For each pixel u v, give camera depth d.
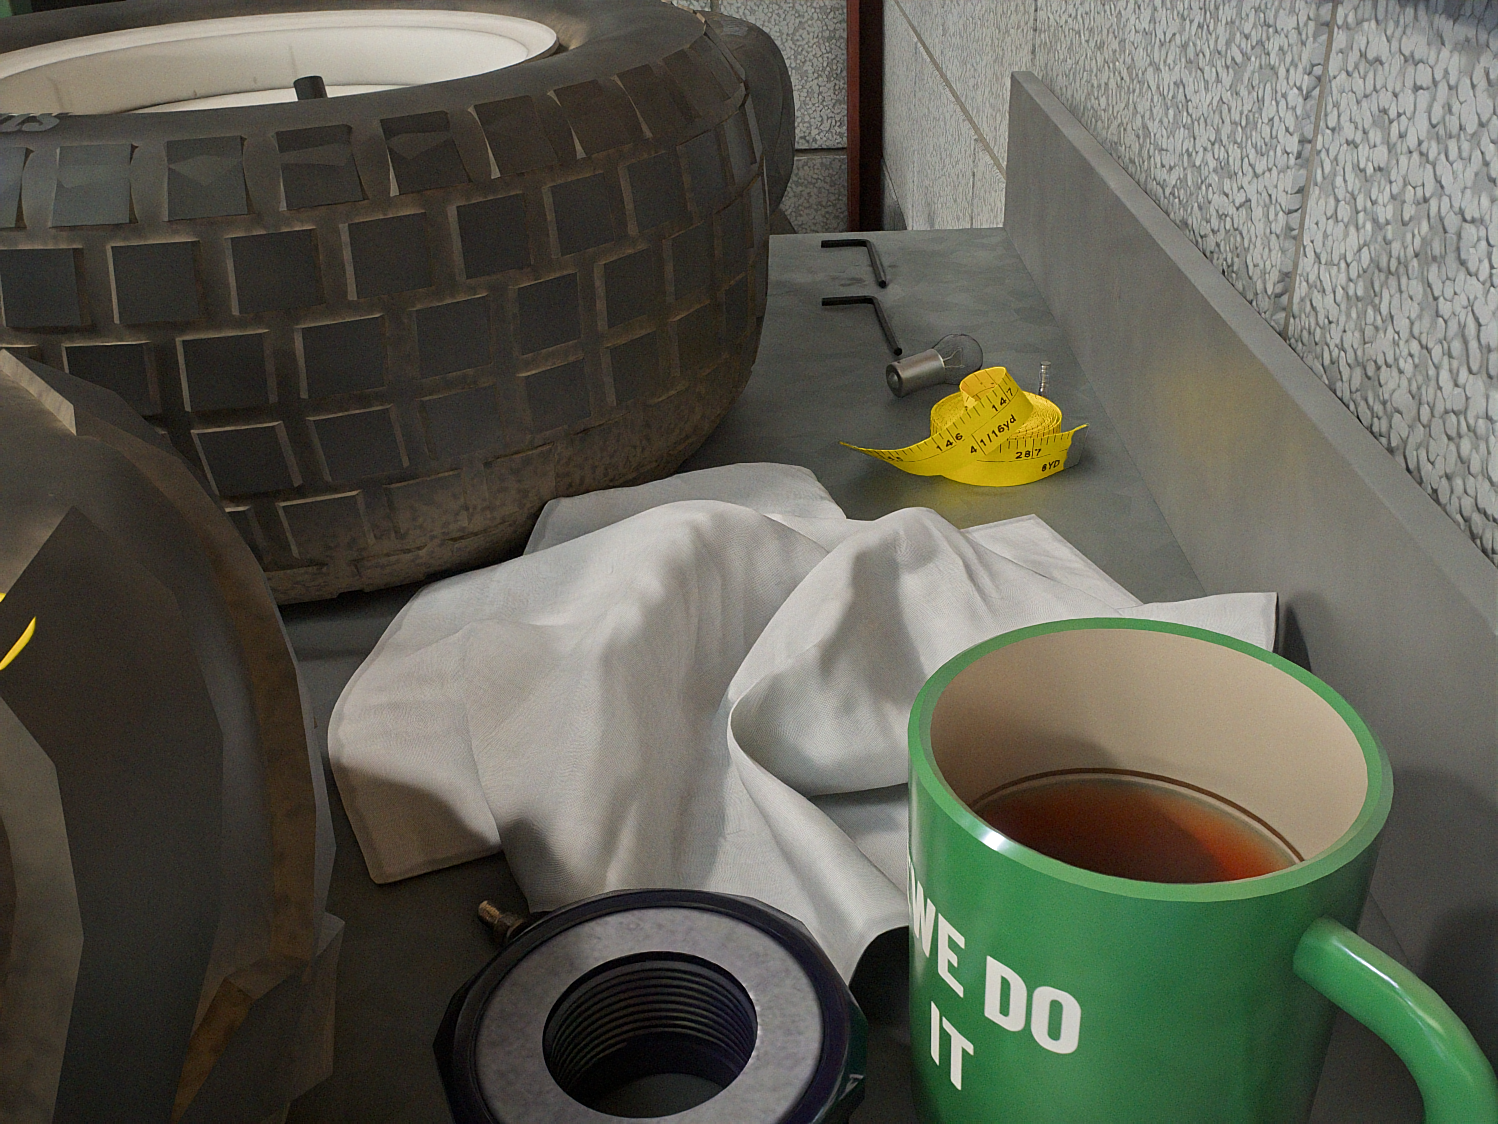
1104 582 0.476
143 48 0.622
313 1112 0.298
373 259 0.416
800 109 1.963
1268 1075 0.238
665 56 0.500
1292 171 0.428
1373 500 0.335
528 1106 0.254
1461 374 0.327
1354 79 0.382
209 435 0.422
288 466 0.432
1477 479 0.322
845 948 0.307
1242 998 0.225
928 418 0.605
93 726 0.198
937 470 0.540
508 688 0.396
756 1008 0.273
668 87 0.488
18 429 0.266
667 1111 0.295
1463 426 0.327
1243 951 0.220
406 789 0.390
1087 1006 0.229
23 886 0.183
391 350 0.429
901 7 1.647
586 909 0.298
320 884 0.258
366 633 0.467
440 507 0.460
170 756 0.209
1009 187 0.826
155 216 0.400
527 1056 0.265
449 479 0.455
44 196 0.399
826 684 0.352
